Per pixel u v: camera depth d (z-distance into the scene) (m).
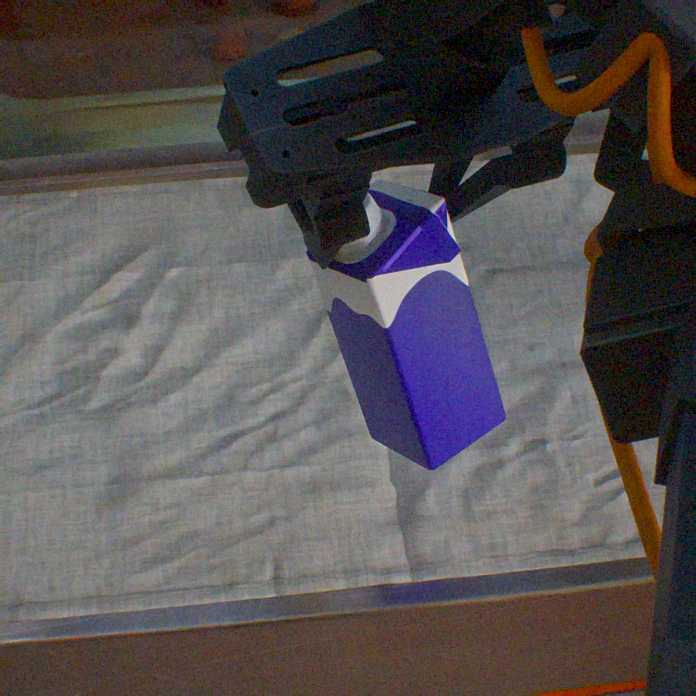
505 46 0.425
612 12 0.334
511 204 0.777
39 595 0.606
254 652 0.620
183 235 0.758
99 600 0.605
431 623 0.619
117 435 0.666
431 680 0.664
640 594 0.625
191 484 0.648
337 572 0.617
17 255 0.747
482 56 0.422
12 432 0.667
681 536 0.277
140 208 0.772
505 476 0.652
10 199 0.776
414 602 0.608
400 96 0.475
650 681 0.257
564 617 0.632
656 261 0.379
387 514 0.638
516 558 0.622
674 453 0.319
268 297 0.727
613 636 0.654
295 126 0.437
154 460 0.657
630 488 0.379
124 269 0.740
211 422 0.672
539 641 0.647
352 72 0.451
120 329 0.712
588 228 0.764
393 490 0.647
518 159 0.502
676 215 0.389
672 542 0.280
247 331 0.712
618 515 0.638
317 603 0.607
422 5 0.401
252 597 0.608
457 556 0.623
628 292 0.370
